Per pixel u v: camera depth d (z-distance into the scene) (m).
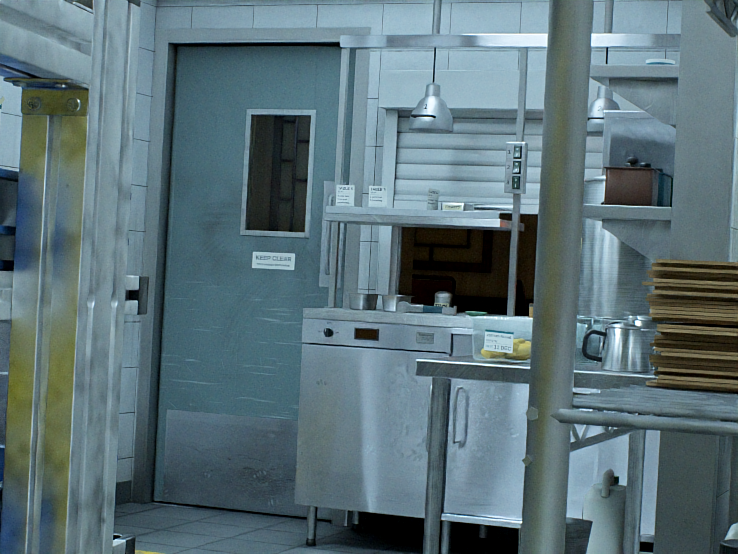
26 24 0.838
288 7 7.039
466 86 6.549
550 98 0.907
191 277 7.244
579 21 0.902
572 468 5.928
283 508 7.060
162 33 7.255
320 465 6.265
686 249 3.604
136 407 7.272
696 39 3.604
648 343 3.824
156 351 7.286
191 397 7.233
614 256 4.246
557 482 0.903
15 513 0.920
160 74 7.255
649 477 5.809
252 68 7.156
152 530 6.517
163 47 7.252
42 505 0.917
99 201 0.939
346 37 6.473
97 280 0.942
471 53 6.735
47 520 0.917
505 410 6.024
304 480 6.288
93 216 0.938
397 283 6.834
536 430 0.905
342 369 6.239
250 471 7.120
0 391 5.253
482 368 3.822
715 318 1.117
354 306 6.440
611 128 4.605
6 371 5.315
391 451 6.161
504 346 3.953
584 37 0.904
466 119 6.691
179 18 7.230
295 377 7.054
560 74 0.903
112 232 0.963
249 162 7.158
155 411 7.304
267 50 7.131
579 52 0.903
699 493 3.583
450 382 6.112
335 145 7.005
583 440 1.018
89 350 0.938
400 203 6.725
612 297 4.246
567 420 0.900
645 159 4.568
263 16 7.081
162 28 7.260
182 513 7.016
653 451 5.806
